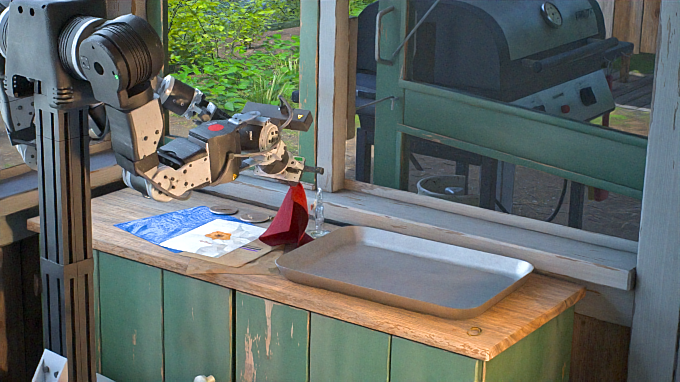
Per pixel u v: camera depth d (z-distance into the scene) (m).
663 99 2.246
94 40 2.002
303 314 2.325
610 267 2.354
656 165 2.280
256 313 2.388
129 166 2.110
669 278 2.313
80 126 2.192
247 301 2.394
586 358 2.521
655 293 2.334
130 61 2.007
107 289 2.597
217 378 2.480
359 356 2.274
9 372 2.882
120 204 2.783
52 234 2.219
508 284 2.384
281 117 2.347
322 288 2.339
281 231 2.470
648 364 2.373
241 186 2.800
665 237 2.300
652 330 2.353
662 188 2.283
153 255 2.493
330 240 2.542
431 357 2.188
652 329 2.353
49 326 2.287
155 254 2.496
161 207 2.770
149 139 2.101
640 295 2.351
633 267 2.354
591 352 2.511
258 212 2.753
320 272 2.421
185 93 2.384
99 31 2.022
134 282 2.550
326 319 2.298
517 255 2.453
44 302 2.275
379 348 2.246
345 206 2.658
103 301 2.612
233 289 2.418
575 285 2.390
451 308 2.194
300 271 2.340
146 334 2.563
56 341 2.275
